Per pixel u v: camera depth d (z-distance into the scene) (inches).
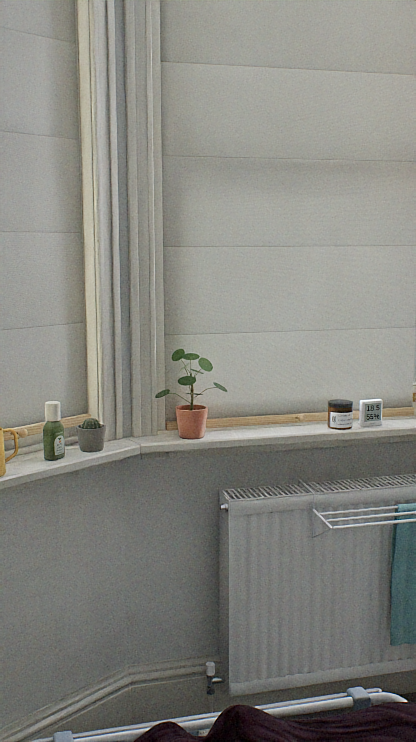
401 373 102.05
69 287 86.79
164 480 95.25
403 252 99.78
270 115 93.24
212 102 91.36
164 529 96.14
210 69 90.77
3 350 81.50
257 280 95.59
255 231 94.73
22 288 82.48
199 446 91.15
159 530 96.00
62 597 89.07
